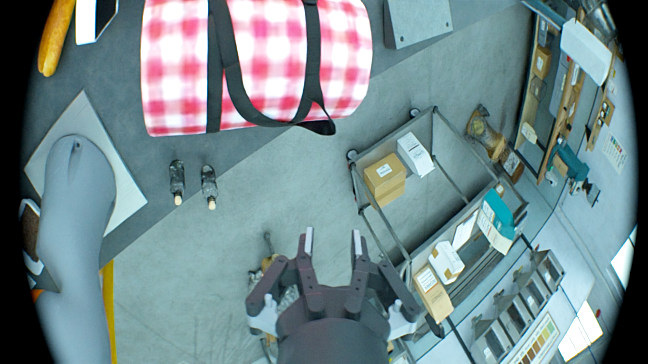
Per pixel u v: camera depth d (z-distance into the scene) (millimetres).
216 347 2927
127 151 555
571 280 2816
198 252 2072
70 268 326
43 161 405
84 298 320
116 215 601
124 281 1841
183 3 345
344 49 461
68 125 422
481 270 3331
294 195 2227
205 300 2404
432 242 1624
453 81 2383
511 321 2565
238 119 448
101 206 480
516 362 2618
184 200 706
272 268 235
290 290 2074
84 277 343
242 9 381
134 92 502
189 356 2809
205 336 2716
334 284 3248
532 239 3381
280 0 412
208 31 356
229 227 2091
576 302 2620
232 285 2458
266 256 2454
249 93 418
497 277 3306
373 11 673
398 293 217
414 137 2185
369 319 197
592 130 2101
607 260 2325
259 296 208
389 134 2141
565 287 2814
